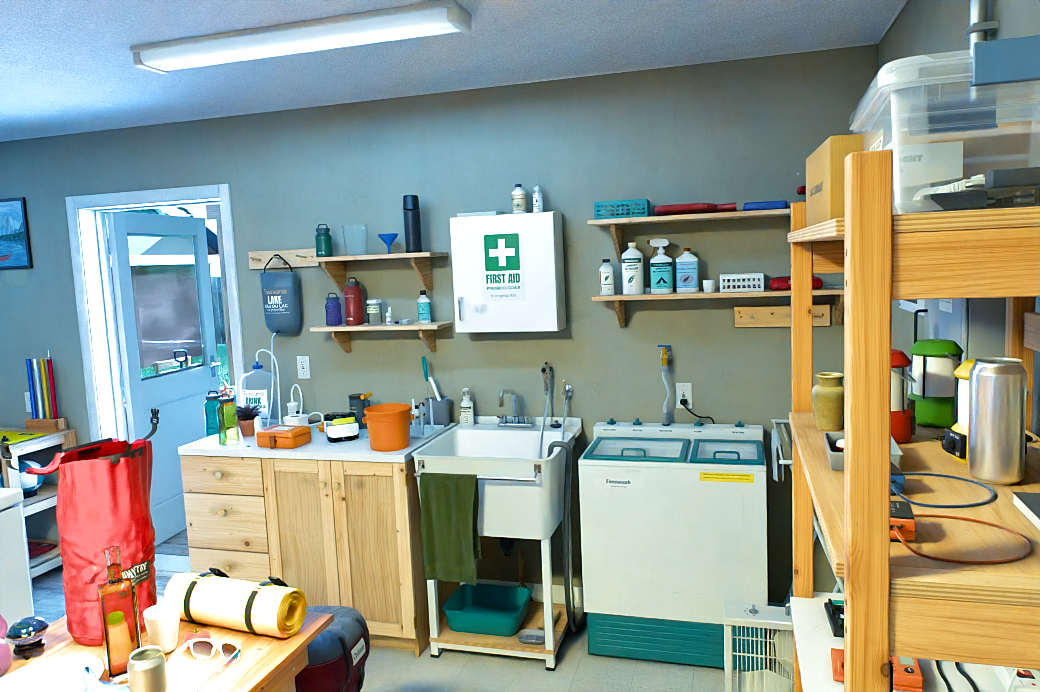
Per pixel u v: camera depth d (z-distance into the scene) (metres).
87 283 4.172
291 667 1.840
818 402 1.355
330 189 3.689
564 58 3.004
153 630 1.752
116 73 2.934
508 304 3.328
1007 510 0.923
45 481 4.408
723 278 3.061
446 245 3.556
